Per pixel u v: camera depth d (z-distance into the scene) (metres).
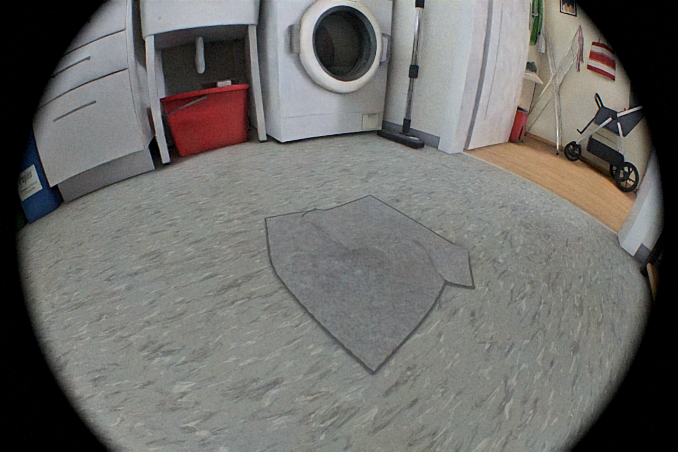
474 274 0.357
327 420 0.184
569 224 0.511
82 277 0.281
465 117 0.887
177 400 0.175
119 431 0.116
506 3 0.641
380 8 0.792
